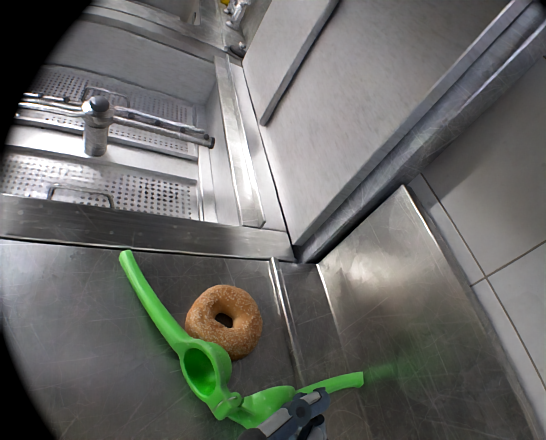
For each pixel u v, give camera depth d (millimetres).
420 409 306
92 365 233
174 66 715
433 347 304
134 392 241
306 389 304
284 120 542
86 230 298
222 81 663
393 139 339
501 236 305
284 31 591
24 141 456
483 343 263
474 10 253
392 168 352
